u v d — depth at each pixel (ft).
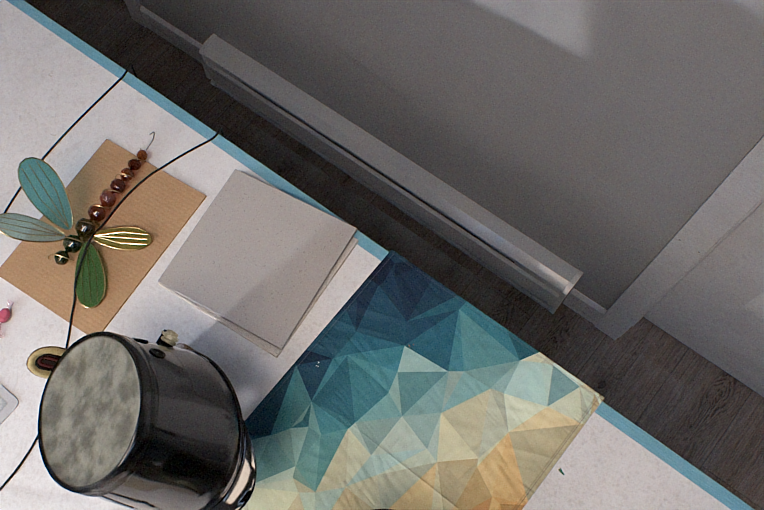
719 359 5.680
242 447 2.468
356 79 5.578
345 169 6.649
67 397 2.487
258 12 5.764
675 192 4.194
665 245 4.635
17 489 2.996
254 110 6.937
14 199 3.433
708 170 3.887
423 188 5.925
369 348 3.044
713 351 5.650
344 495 2.867
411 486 2.854
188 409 2.328
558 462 2.836
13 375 3.155
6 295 3.278
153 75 7.201
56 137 3.521
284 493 2.890
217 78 6.781
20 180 3.032
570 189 4.854
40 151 3.504
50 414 2.514
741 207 3.867
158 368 2.332
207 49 6.563
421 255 6.345
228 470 2.430
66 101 3.583
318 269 3.123
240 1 5.815
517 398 2.924
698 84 3.495
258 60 6.416
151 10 7.084
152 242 3.284
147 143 3.463
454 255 6.317
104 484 2.211
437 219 6.040
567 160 4.636
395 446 2.908
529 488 2.811
